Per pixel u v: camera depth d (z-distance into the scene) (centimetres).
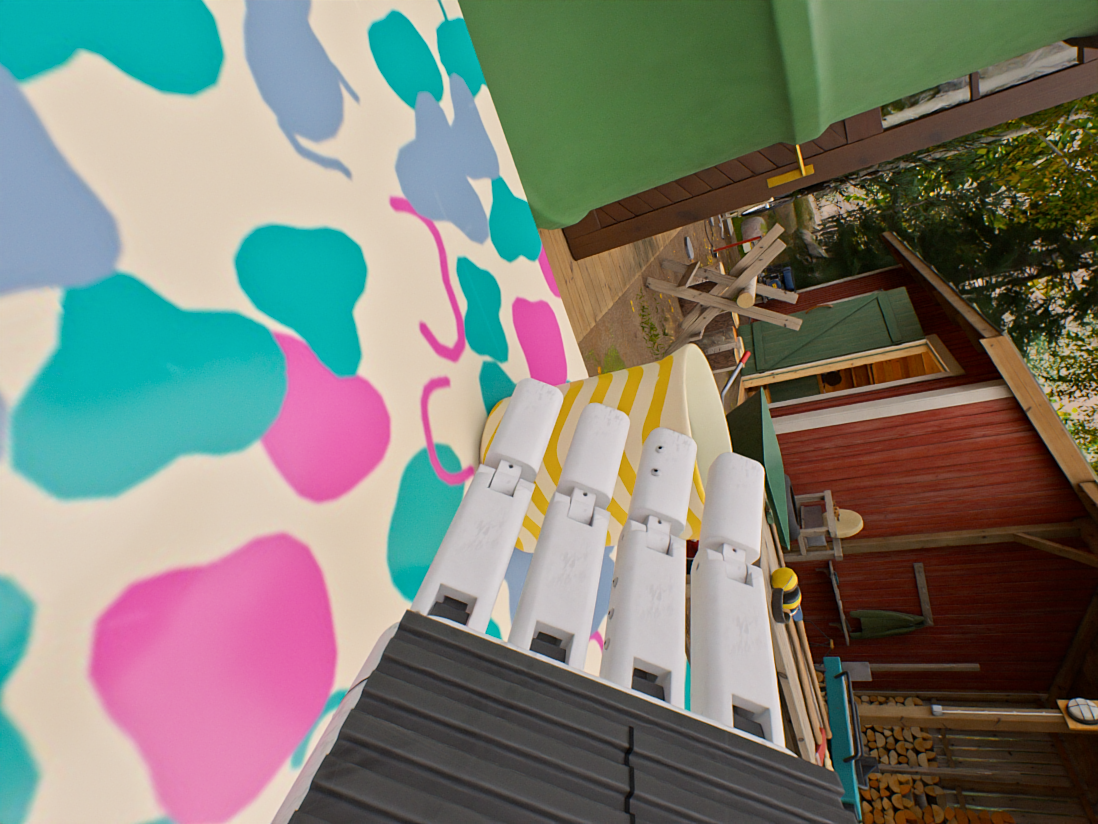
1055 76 201.7
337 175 22.9
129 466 14.3
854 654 686.0
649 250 432.6
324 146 22.5
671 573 13.7
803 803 8.6
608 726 8.7
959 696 655.4
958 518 586.0
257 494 17.2
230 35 19.5
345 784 6.6
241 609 16.1
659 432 16.7
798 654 214.6
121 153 15.6
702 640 13.0
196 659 14.8
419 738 7.5
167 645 14.3
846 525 563.4
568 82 56.0
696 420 30.1
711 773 8.5
